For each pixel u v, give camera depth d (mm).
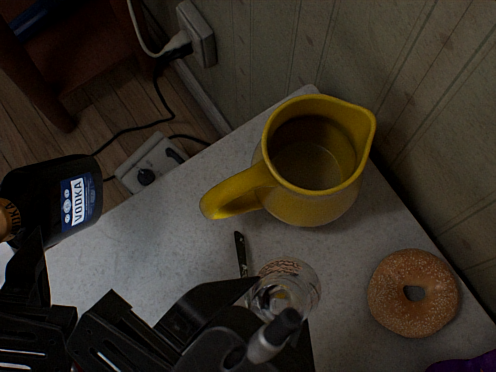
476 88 473
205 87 1440
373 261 680
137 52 1415
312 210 600
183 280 677
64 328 398
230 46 1033
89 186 565
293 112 589
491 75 447
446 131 553
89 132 1558
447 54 481
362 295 672
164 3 1297
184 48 1142
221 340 260
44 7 1392
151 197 698
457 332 663
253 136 713
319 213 607
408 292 673
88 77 1408
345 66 665
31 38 1430
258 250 684
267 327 250
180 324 364
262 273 439
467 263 685
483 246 624
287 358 268
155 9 1422
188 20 1080
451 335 662
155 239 687
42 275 467
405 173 691
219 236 688
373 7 539
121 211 695
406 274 653
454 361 650
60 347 398
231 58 1073
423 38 497
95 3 1448
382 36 555
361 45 602
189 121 1562
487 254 627
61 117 1453
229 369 263
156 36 1528
